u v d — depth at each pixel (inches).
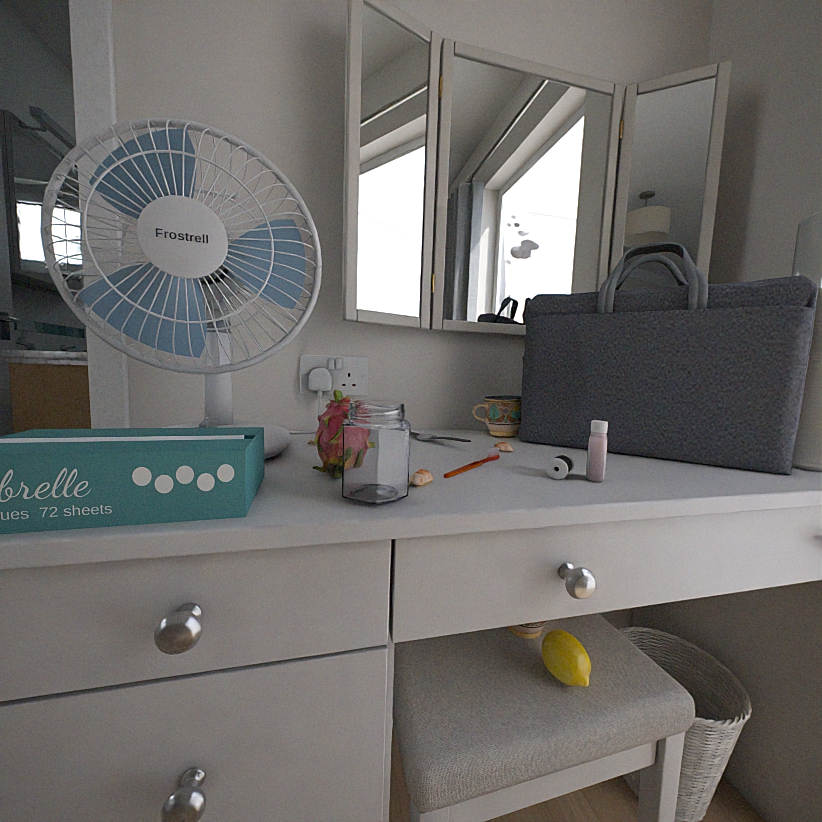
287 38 27.64
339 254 30.15
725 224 34.72
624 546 16.44
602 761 19.00
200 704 12.69
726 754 26.63
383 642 14.11
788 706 27.14
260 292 16.84
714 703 30.66
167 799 11.82
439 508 14.10
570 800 29.40
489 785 16.08
